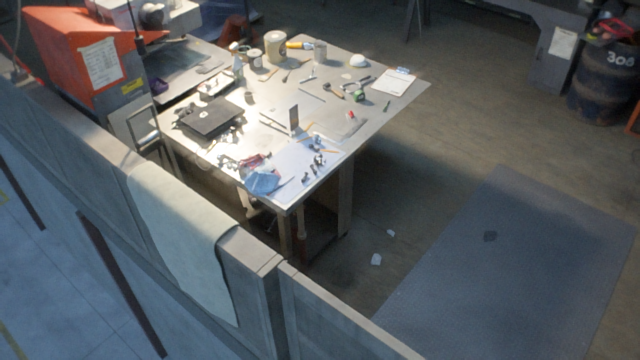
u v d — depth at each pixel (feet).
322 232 11.072
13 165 20.628
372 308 10.161
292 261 9.862
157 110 11.494
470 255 11.083
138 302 17.305
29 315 21.778
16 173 21.489
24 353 20.347
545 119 14.848
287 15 20.612
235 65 10.454
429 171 13.217
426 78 16.676
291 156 8.824
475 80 16.541
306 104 10.027
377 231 11.707
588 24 14.558
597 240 11.271
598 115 14.317
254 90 10.470
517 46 18.304
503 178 12.927
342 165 9.654
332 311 6.373
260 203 11.733
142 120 10.463
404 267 10.911
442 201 12.381
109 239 12.942
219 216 7.397
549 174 13.019
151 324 18.338
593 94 14.000
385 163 13.496
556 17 14.517
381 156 13.716
